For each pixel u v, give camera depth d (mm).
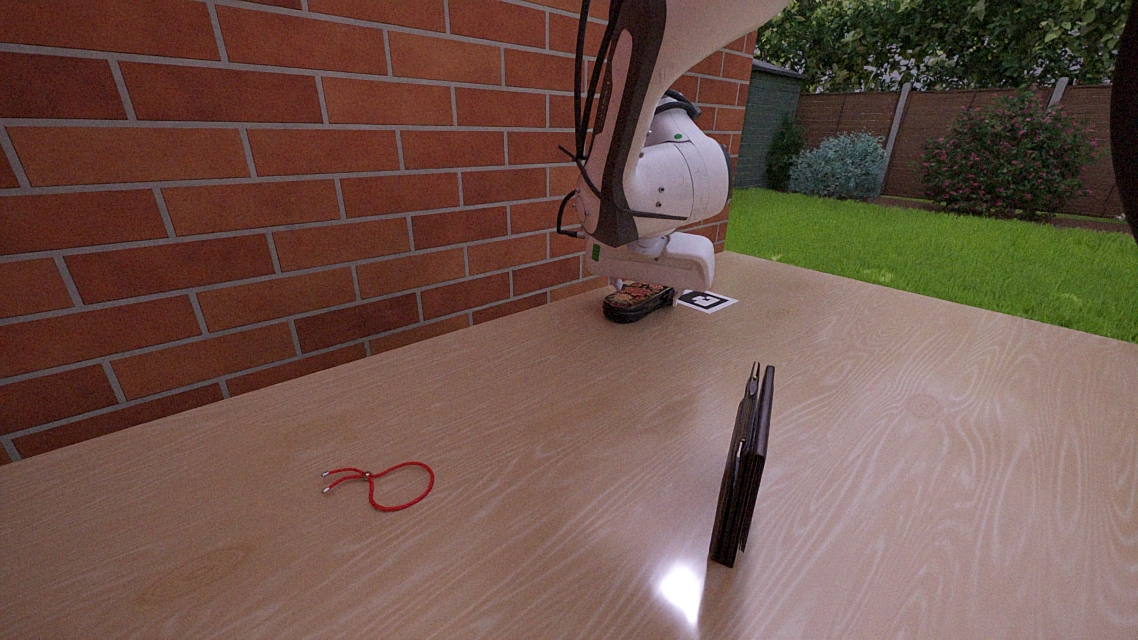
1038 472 391
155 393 663
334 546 308
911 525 335
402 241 845
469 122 863
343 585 282
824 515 342
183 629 256
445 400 473
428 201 856
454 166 869
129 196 583
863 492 365
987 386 522
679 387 506
